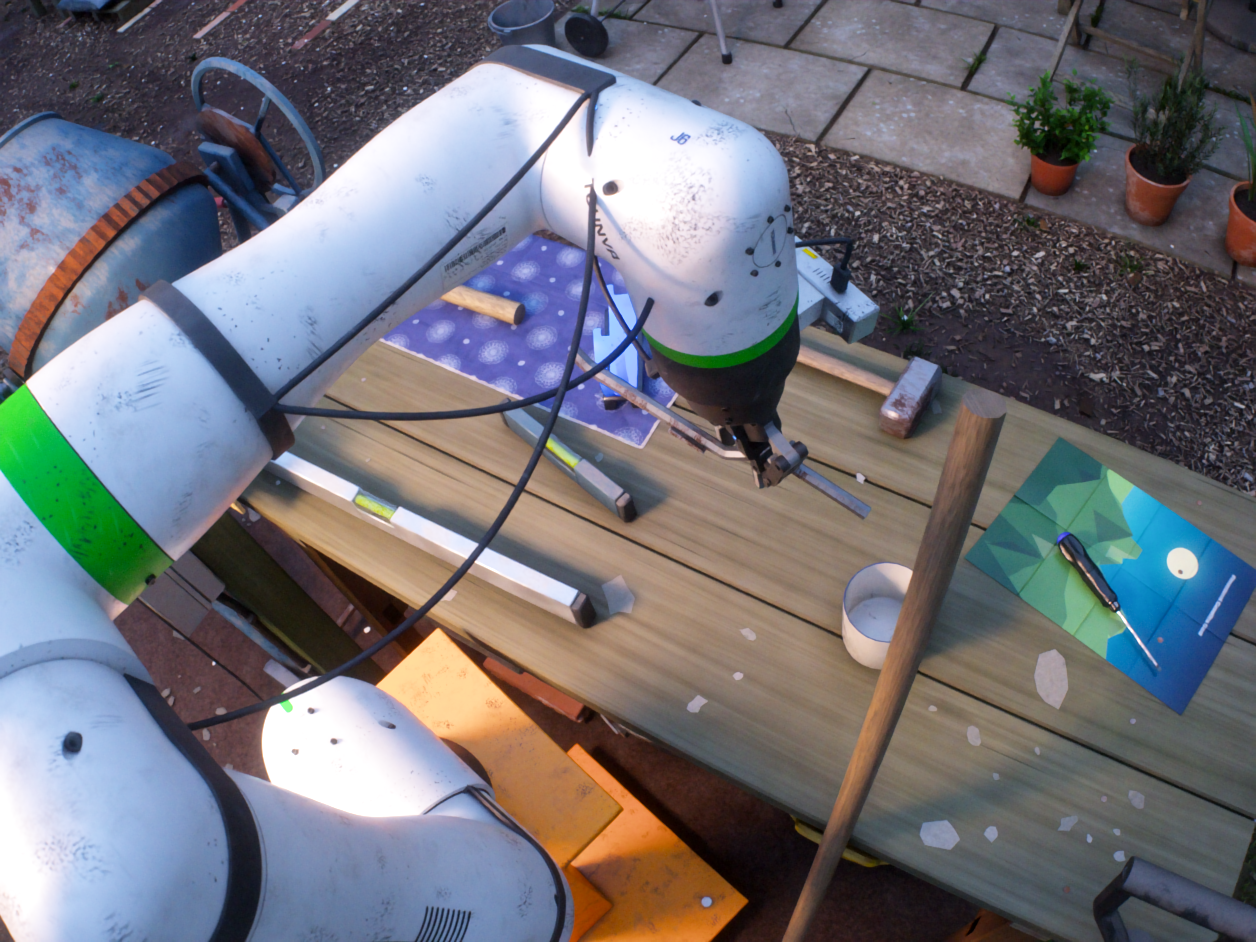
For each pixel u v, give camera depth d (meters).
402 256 0.486
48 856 0.278
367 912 0.425
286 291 0.455
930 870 0.822
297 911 0.367
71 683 0.340
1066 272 2.179
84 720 0.326
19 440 0.390
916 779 0.874
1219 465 1.813
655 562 1.062
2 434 0.392
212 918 0.316
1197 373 1.955
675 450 1.141
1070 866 0.793
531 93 0.507
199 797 0.333
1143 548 0.954
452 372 1.277
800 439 1.117
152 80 3.688
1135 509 0.981
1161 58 2.438
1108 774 0.833
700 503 1.094
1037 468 1.035
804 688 0.949
